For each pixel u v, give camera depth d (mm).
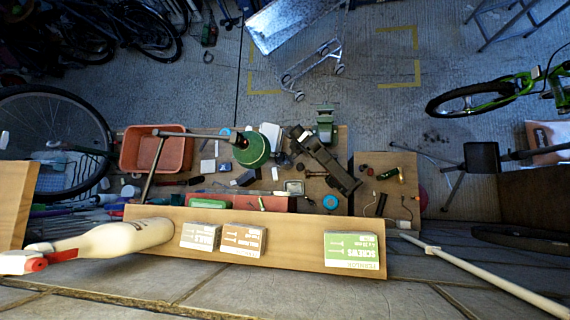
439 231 1169
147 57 2821
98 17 2465
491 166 1274
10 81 2977
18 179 406
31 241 482
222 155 1403
